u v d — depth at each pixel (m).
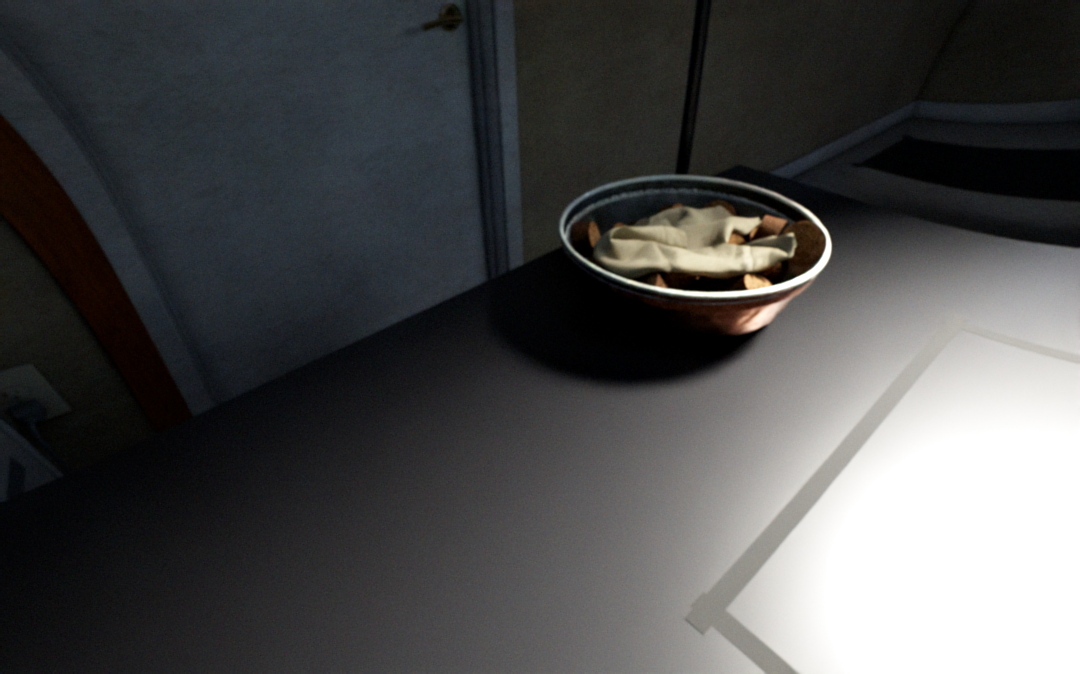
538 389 0.523
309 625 0.354
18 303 1.007
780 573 0.370
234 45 1.101
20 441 0.929
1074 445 0.454
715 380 0.525
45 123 0.918
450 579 0.377
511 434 0.479
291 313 1.451
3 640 0.366
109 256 1.041
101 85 1.006
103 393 1.155
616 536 0.398
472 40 1.422
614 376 0.534
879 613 0.347
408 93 1.389
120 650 0.349
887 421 0.475
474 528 0.408
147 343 1.151
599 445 0.466
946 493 0.415
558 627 0.349
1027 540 0.389
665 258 0.552
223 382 1.412
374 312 1.620
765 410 0.492
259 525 0.415
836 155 3.030
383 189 1.463
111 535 0.412
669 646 0.336
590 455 0.458
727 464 0.446
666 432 0.475
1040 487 0.422
